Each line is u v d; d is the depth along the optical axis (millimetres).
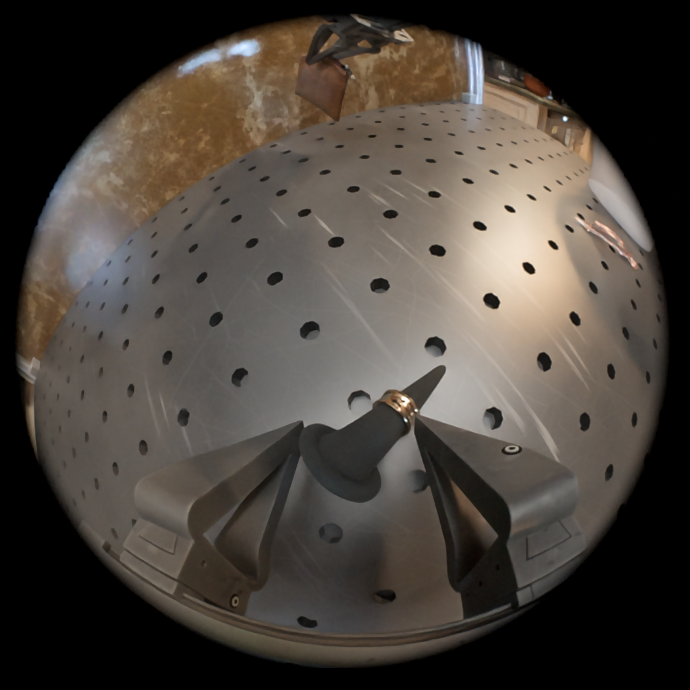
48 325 238
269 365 155
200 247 219
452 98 361
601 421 100
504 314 144
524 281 151
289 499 120
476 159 225
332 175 234
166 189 278
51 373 213
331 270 177
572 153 253
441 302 155
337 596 91
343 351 151
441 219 185
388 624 76
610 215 171
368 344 151
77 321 236
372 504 114
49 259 180
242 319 172
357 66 246
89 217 209
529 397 121
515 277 154
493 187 199
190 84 160
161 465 136
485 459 55
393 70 269
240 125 267
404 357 144
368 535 107
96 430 155
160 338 181
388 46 213
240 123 264
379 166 231
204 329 175
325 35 116
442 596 81
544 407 116
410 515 108
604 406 103
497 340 138
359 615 82
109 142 147
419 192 203
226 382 155
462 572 50
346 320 159
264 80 217
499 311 146
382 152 246
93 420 160
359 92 299
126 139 167
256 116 267
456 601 77
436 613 75
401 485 116
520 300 146
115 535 111
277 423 139
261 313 172
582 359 121
